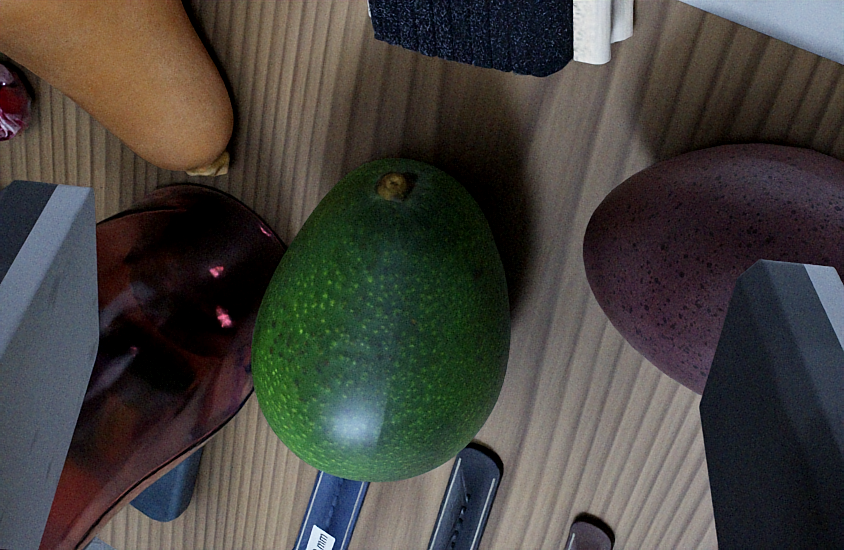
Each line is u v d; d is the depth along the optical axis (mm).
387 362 349
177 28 381
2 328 108
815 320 124
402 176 346
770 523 116
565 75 346
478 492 454
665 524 420
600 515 433
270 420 377
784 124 322
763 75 318
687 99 332
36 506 122
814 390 114
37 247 120
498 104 363
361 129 393
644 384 392
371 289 344
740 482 126
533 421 425
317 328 351
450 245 345
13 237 121
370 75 380
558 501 440
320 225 354
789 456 113
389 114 384
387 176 346
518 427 430
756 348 125
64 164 474
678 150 342
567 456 426
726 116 329
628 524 429
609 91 342
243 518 544
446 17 316
